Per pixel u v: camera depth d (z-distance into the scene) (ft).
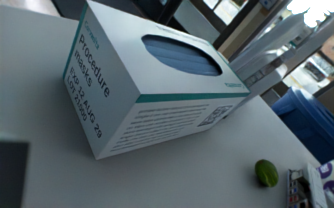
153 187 0.597
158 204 0.571
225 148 0.964
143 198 0.556
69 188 0.464
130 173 0.582
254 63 0.914
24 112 0.516
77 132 0.568
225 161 0.896
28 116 0.516
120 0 8.086
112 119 0.464
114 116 0.457
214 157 0.867
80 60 0.553
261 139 1.280
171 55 0.646
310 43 2.877
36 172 0.446
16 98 0.527
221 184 0.781
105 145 0.501
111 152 0.556
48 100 0.579
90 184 0.498
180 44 0.766
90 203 0.470
